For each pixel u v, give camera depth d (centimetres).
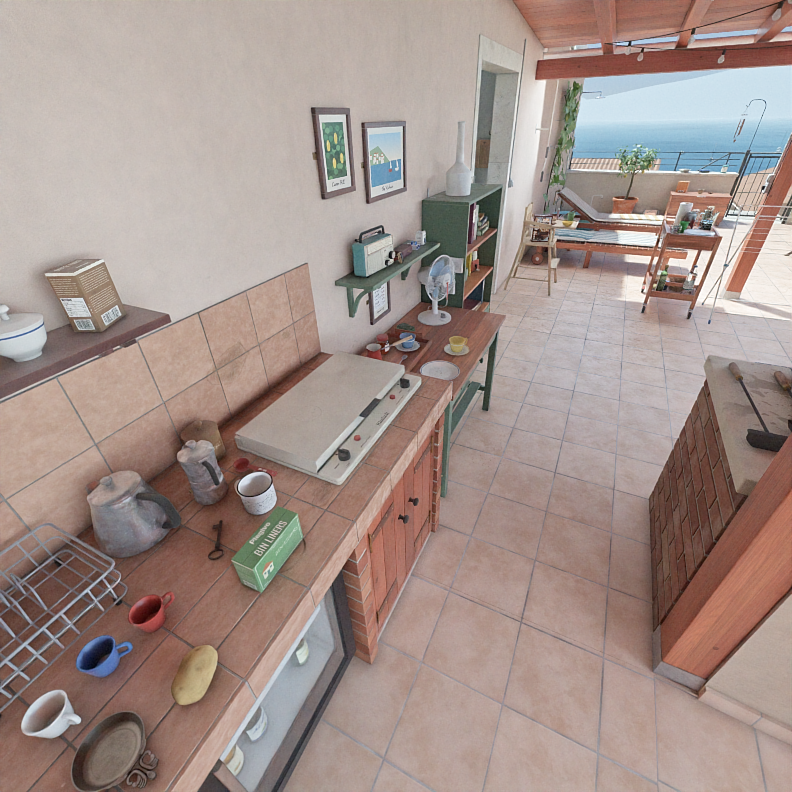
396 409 141.5
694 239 380.5
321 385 148.3
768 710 137.3
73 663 79.2
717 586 122.0
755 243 421.1
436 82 227.8
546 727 140.9
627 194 796.3
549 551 197.8
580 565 191.2
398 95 195.3
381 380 150.2
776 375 159.0
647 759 133.3
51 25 78.1
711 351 358.2
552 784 128.9
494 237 313.0
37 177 81.3
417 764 133.7
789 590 112.0
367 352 214.7
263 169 132.0
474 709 145.7
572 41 409.0
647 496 224.6
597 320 417.6
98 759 66.8
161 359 113.8
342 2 147.1
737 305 441.0
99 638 78.0
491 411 292.9
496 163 413.4
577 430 273.0
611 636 165.0
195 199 113.0
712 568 127.9
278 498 112.7
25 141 78.5
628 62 392.3
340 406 137.1
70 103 83.4
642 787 127.8
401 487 147.1
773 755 136.3
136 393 109.4
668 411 287.9
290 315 159.2
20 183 79.2
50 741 69.2
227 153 118.8
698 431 172.0
